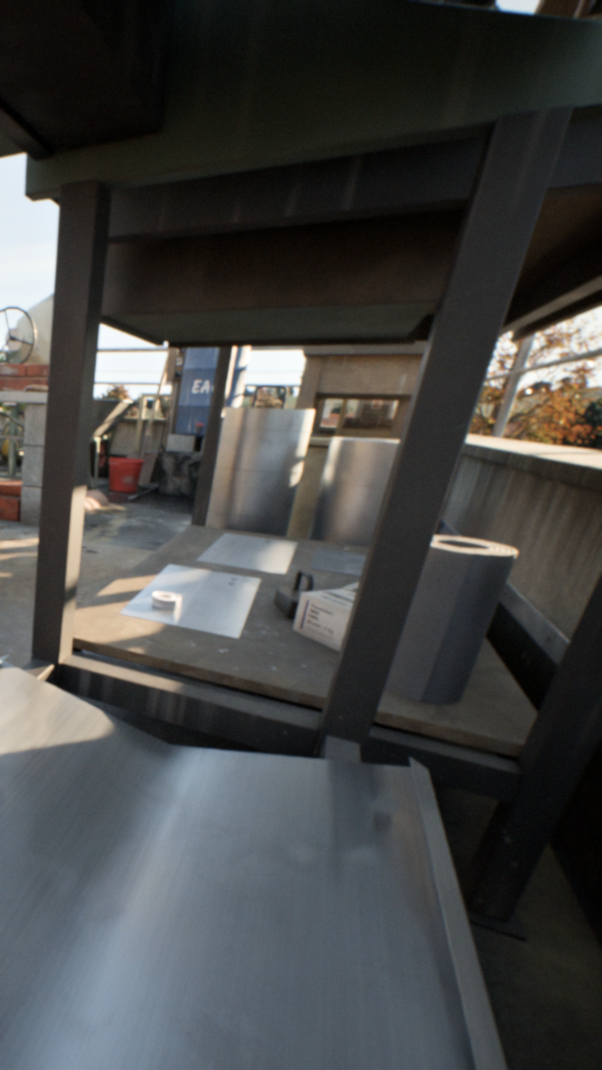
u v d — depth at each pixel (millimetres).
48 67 399
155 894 398
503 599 1212
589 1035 545
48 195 556
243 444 1758
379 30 404
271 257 672
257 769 523
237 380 3945
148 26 422
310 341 1031
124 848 450
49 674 685
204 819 468
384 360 2295
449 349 428
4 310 3816
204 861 421
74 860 432
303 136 442
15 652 1321
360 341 995
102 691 679
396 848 399
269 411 1696
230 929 359
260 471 1756
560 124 368
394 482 470
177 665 811
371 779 479
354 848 406
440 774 648
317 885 380
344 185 536
